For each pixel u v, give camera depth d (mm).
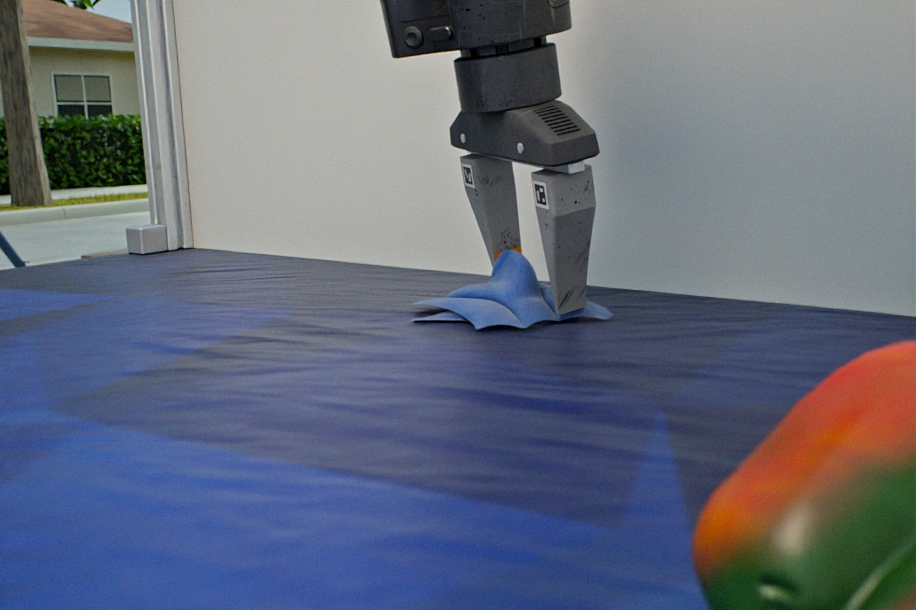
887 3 512
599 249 653
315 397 404
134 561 253
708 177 594
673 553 248
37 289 716
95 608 228
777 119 560
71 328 565
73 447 347
